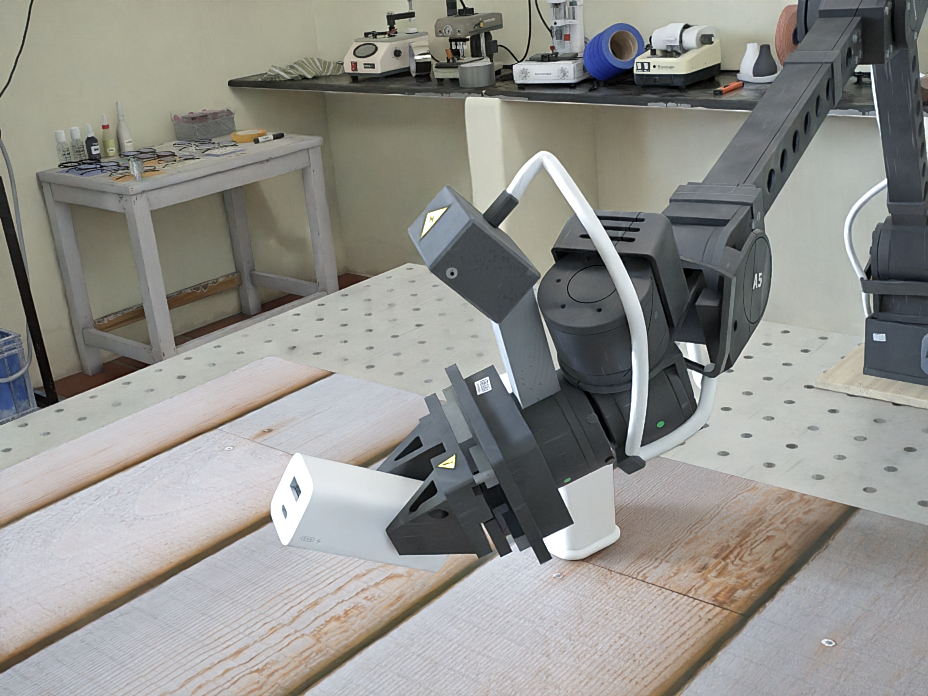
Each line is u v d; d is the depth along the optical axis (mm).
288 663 918
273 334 1667
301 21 4179
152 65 3763
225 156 3487
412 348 1564
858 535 1022
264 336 1663
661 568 1000
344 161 4363
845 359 1369
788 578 969
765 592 953
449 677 884
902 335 1281
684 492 1122
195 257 4017
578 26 3256
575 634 921
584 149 3533
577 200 556
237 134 3698
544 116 3360
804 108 780
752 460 1175
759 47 3112
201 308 4073
